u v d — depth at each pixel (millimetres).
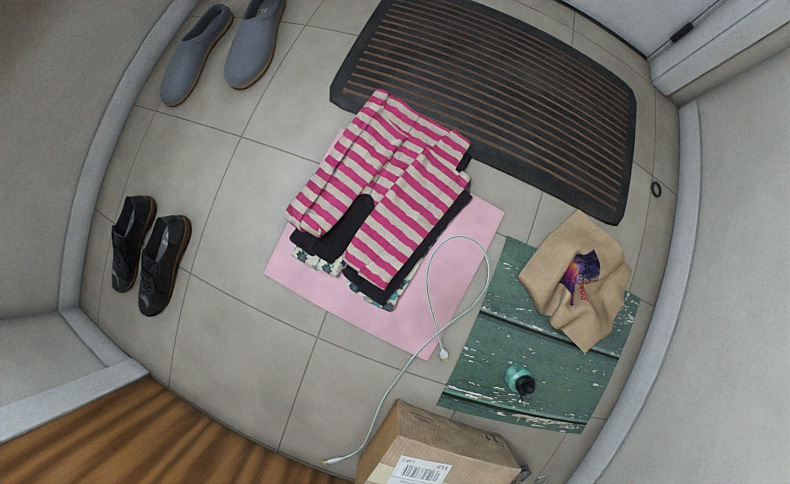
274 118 589
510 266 573
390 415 534
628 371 564
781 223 209
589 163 581
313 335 571
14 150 247
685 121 560
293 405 564
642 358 543
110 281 575
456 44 593
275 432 561
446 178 558
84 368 410
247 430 561
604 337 530
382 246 554
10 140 226
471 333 568
